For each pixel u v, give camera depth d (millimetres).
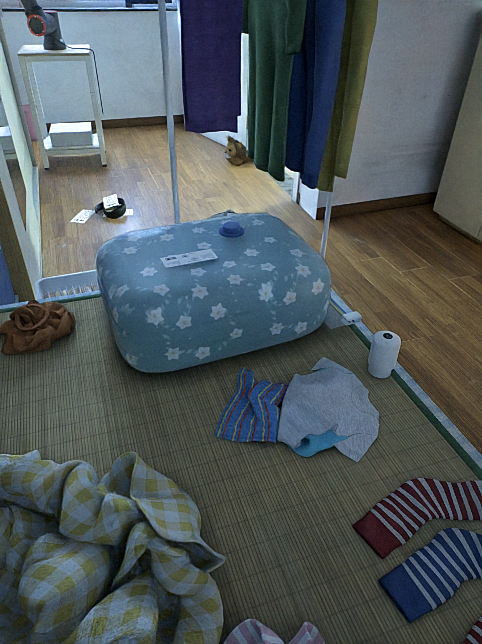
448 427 1078
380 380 1185
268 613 766
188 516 803
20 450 1007
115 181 3551
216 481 953
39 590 677
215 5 1492
